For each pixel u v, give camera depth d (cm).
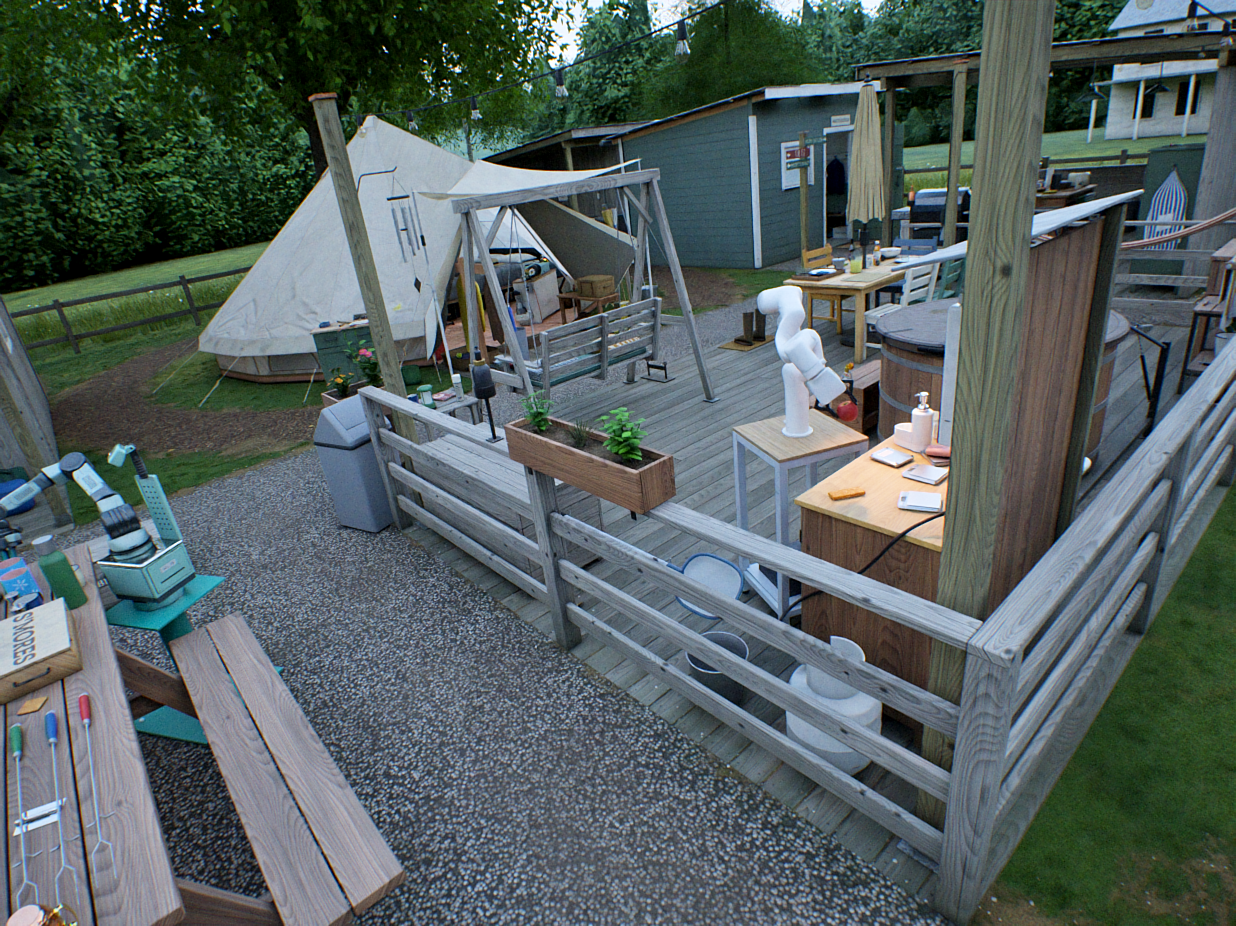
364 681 307.9
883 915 187.2
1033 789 216.0
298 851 179.5
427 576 384.7
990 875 193.0
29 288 3390.6
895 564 215.9
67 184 3473.9
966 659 151.5
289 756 211.5
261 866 176.5
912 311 448.3
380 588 379.1
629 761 248.5
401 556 409.3
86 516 529.0
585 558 366.5
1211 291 493.7
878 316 611.4
